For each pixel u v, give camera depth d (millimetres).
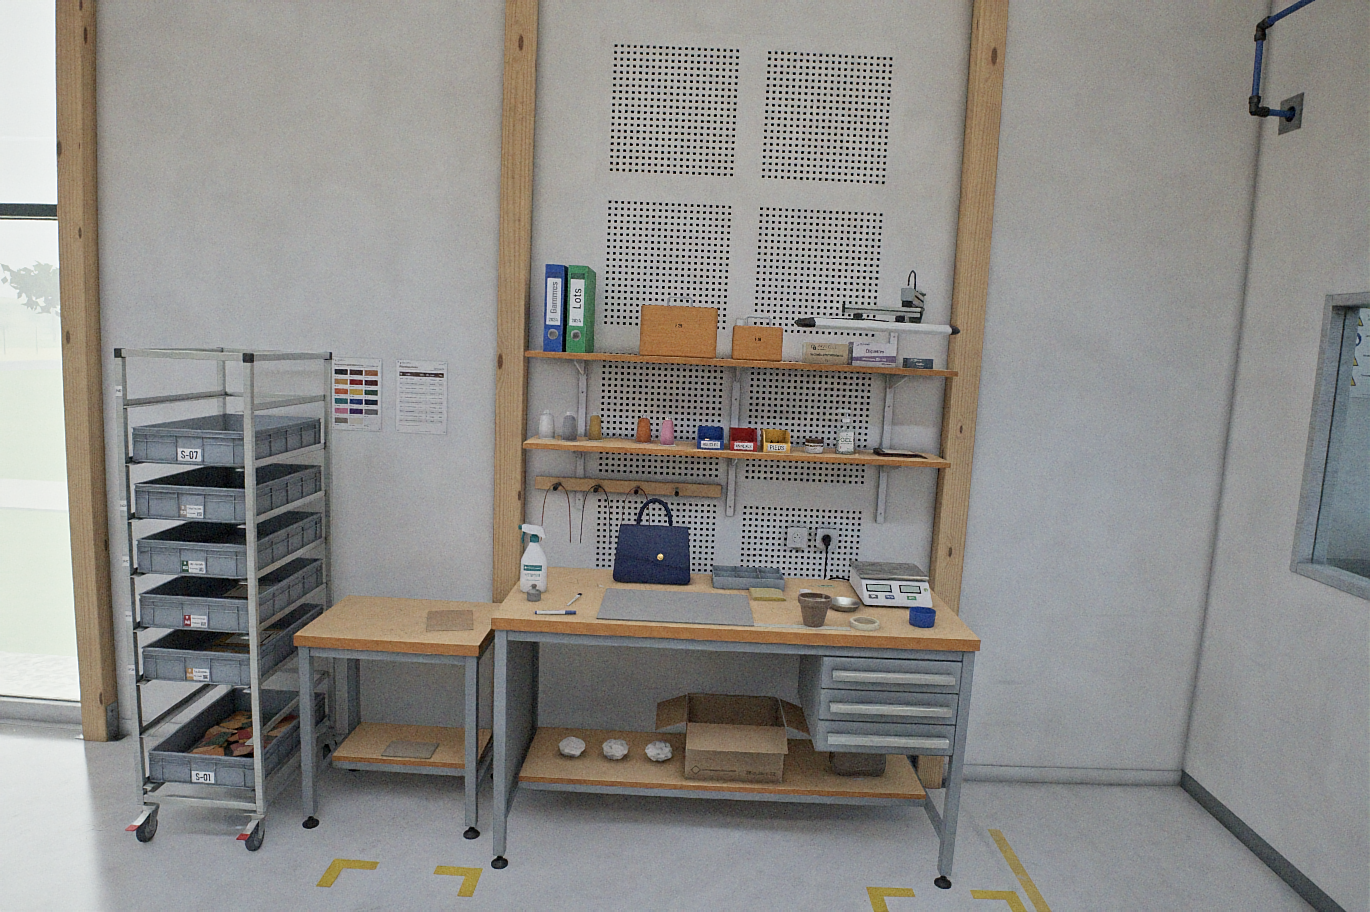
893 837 3238
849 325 2958
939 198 3396
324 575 3623
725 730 3124
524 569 3095
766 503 3563
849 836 3235
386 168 3403
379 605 3385
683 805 3411
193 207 3429
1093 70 3324
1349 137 2858
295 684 3689
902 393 3498
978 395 3405
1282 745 3069
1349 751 2742
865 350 3245
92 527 3511
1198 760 3582
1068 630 3621
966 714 2848
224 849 2938
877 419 3513
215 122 3384
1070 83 3332
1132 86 3330
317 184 3413
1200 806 3529
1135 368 3475
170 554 2855
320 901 2698
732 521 3574
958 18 3305
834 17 3310
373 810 3252
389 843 3043
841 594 3272
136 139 3395
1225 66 3314
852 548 3591
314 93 3367
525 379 3455
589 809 3348
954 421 3416
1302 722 2974
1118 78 3326
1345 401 2967
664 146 3381
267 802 2969
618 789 3147
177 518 2830
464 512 3581
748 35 3323
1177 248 3410
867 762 3238
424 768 3259
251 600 2838
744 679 3663
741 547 3601
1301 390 3072
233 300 3476
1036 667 3644
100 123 3388
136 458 2813
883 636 2805
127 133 3392
